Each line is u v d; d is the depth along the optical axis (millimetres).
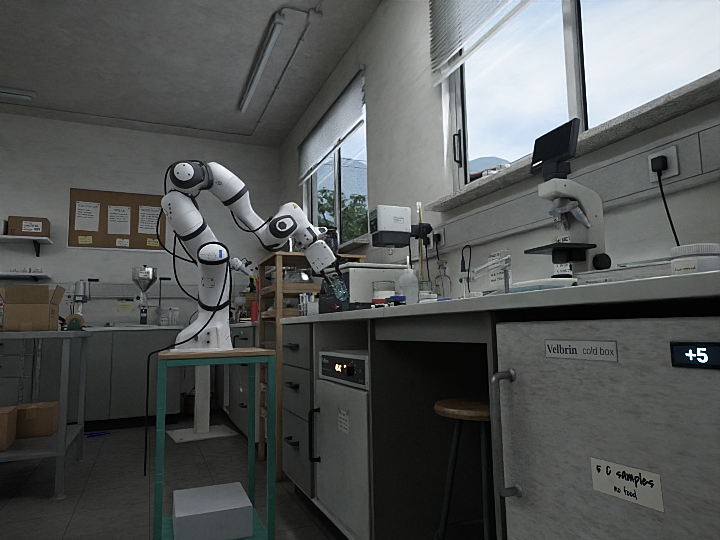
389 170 3200
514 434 989
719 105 1348
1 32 3669
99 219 5188
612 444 782
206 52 3954
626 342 763
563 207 1366
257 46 3882
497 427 968
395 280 2537
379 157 3347
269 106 4916
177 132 5515
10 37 3731
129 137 5398
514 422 989
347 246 3585
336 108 4071
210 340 1791
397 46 3138
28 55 3969
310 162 4701
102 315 5114
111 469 3148
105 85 4454
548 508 902
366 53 3597
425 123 2790
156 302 5322
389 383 1656
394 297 1705
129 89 4532
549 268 1896
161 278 4954
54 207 5055
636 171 1517
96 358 4402
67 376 2682
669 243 1464
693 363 666
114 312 5159
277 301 2917
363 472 1669
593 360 817
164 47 3878
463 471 1728
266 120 5240
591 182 1670
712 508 645
